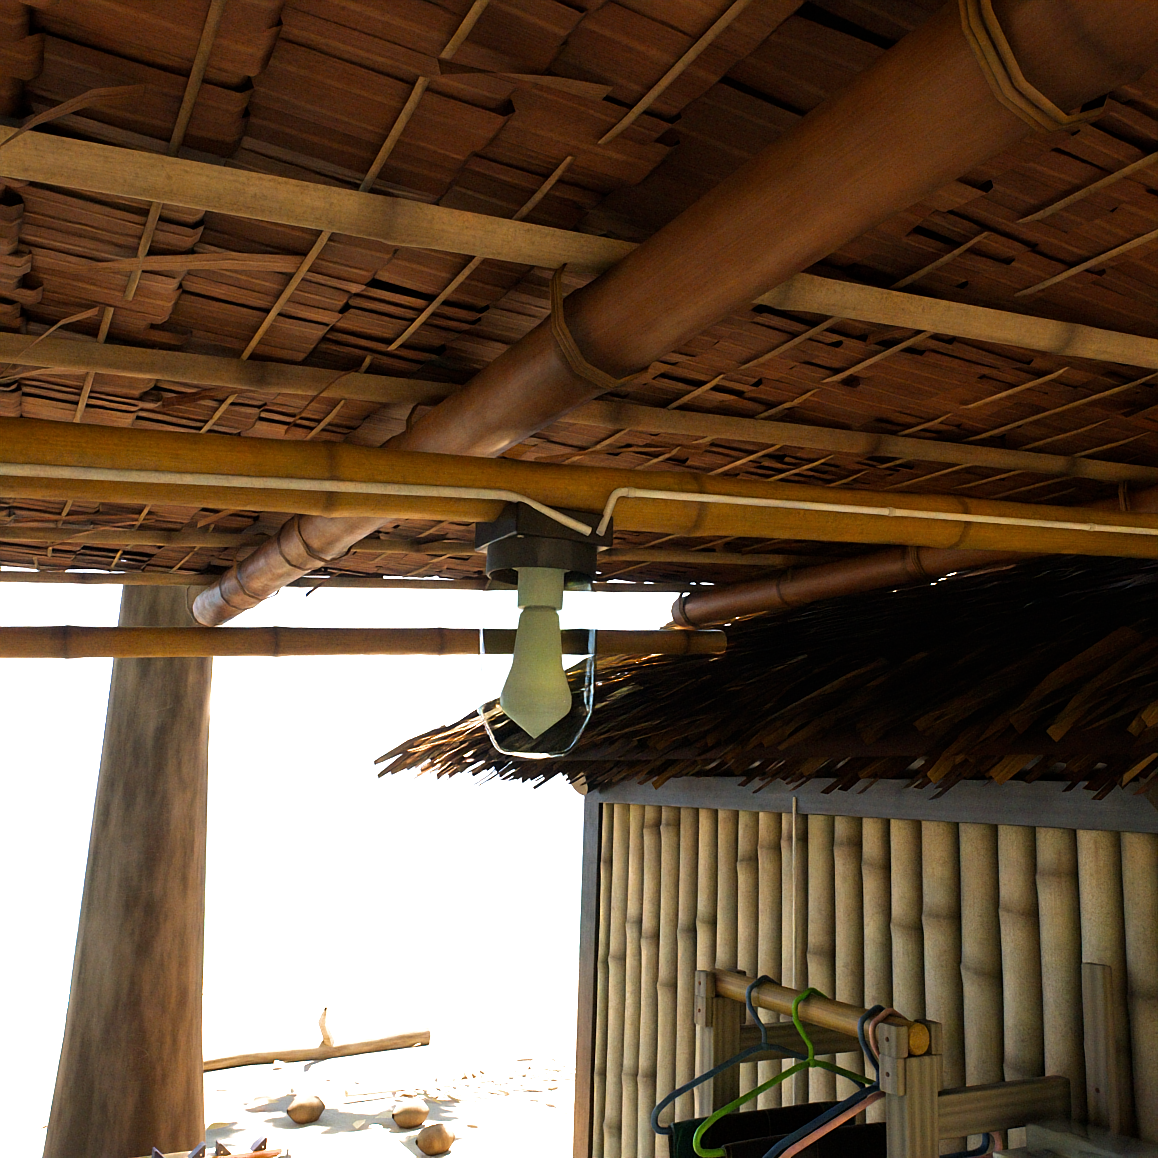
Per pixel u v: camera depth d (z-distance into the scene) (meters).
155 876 4.056
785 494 1.052
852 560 2.130
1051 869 1.816
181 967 4.083
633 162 0.687
